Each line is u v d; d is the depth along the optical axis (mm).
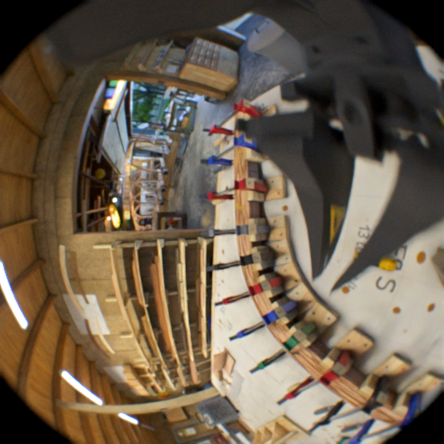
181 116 5191
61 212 1252
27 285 670
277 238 438
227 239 713
